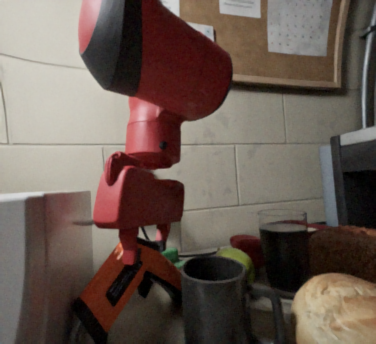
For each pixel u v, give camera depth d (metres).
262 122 0.727
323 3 0.785
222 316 0.219
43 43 0.549
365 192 0.549
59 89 0.552
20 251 0.153
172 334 0.288
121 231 0.266
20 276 0.153
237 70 0.689
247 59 0.702
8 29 0.533
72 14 0.571
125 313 0.342
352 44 0.849
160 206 0.316
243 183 0.694
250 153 0.707
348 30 0.844
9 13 0.537
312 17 0.774
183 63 0.221
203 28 0.653
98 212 0.232
